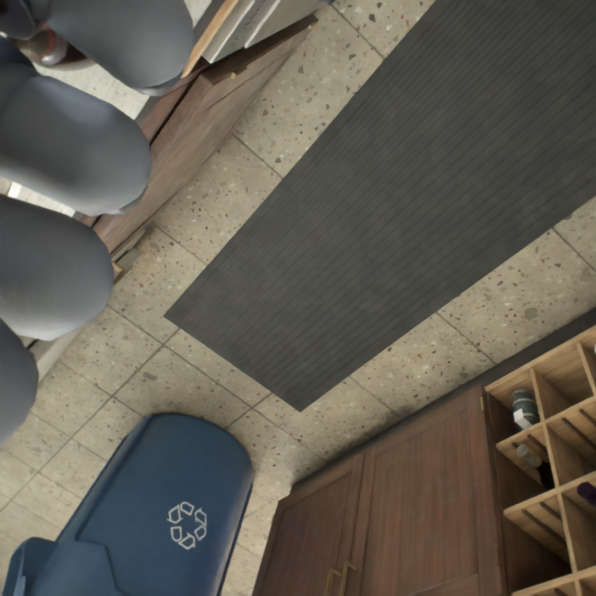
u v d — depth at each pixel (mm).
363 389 1748
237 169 1390
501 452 1344
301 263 1514
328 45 1185
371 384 1729
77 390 2015
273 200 1418
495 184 1284
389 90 1211
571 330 1436
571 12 1063
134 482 1710
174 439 1866
